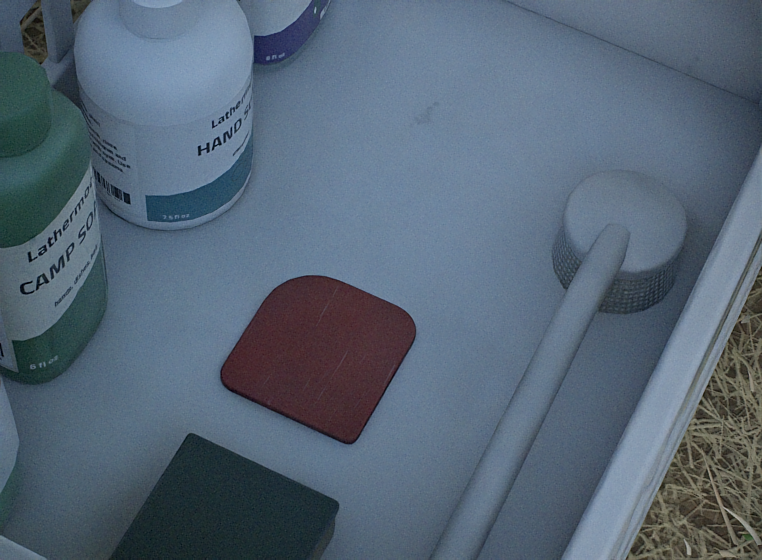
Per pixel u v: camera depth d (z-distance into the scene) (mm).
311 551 658
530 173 775
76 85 781
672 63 803
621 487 526
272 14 765
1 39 706
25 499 693
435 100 794
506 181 772
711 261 567
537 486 700
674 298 744
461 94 796
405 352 725
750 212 577
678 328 555
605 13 799
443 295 743
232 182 744
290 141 781
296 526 662
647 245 717
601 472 703
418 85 798
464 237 757
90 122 714
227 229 757
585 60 807
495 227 760
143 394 717
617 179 733
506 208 765
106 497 694
